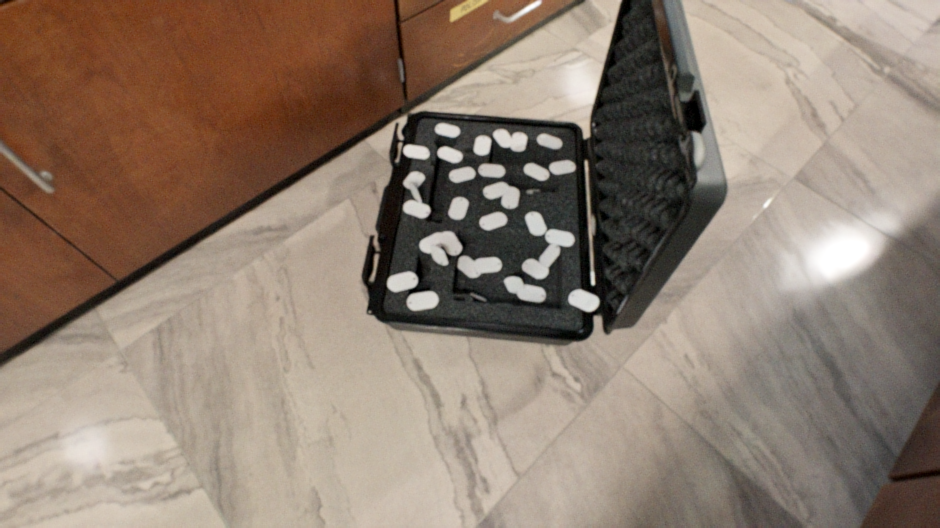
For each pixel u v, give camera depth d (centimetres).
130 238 76.5
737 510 70.0
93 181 66.6
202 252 91.8
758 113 112.7
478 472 72.4
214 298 86.9
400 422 76.0
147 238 78.7
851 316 86.1
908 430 76.0
